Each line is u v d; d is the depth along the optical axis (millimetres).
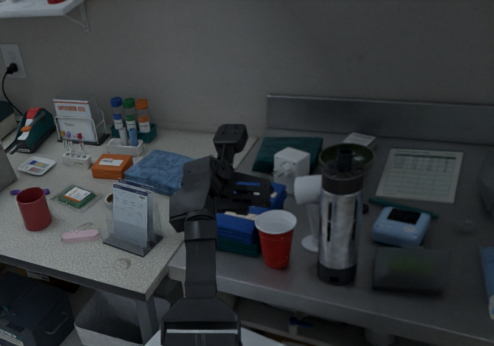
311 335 1642
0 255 1685
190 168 957
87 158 1895
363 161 1480
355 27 1471
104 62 1970
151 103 1960
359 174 1081
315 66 1584
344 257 1183
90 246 1603
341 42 1511
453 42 1372
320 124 1655
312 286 1245
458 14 1335
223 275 1336
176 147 1874
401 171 1445
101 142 2009
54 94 2184
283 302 1271
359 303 1181
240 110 1789
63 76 2108
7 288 2281
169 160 1753
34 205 1667
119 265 1513
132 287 1440
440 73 1425
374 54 1483
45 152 2067
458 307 1116
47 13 1691
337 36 1508
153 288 1447
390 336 1538
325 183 1113
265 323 1714
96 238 1618
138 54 1876
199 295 836
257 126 1788
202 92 1826
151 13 1766
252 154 1668
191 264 867
